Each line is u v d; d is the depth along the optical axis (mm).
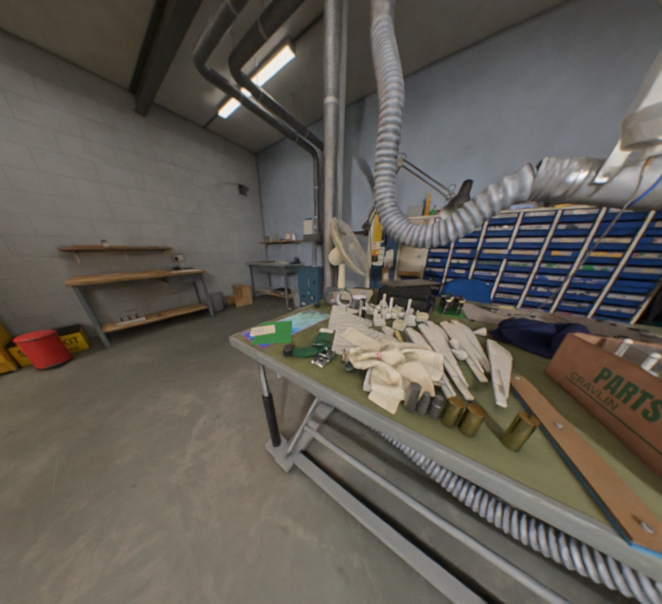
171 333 2361
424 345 581
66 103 1635
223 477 836
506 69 1453
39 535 612
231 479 829
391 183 688
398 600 517
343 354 505
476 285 1515
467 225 535
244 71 1797
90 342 2087
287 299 3466
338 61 930
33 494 725
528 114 1471
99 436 997
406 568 578
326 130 1046
